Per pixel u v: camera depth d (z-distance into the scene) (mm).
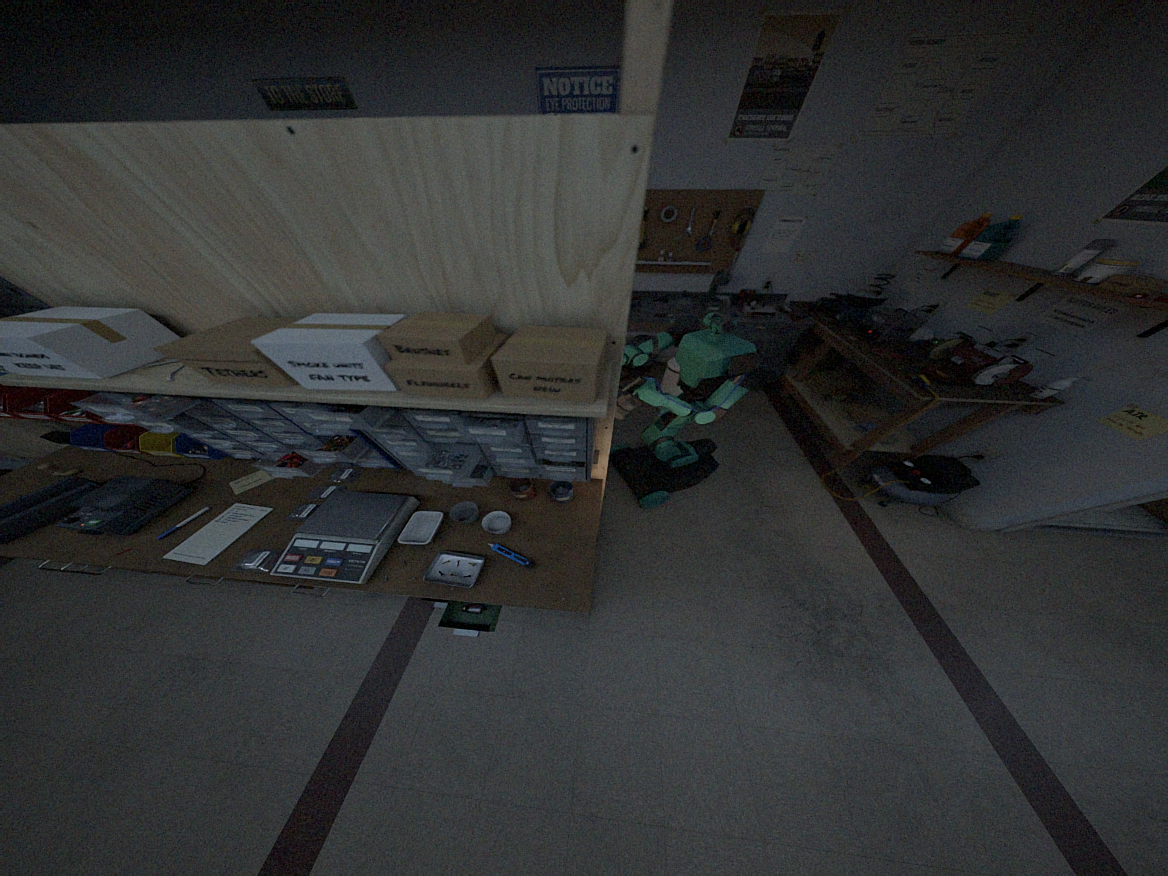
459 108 1857
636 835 928
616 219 373
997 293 1725
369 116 1923
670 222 2259
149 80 1871
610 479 2059
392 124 317
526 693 1188
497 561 809
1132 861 892
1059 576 1546
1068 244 1470
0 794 990
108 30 1713
